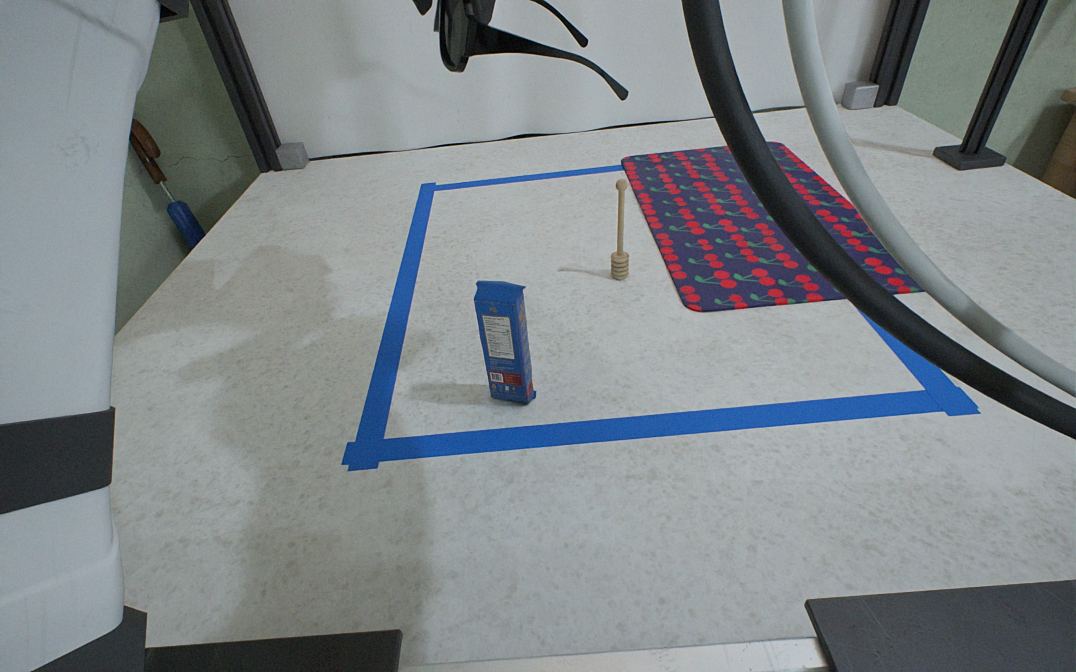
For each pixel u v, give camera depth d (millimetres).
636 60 939
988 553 336
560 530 376
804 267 588
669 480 399
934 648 258
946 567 332
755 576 339
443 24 415
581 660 274
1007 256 574
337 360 546
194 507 422
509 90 966
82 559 159
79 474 158
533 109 989
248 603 357
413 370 523
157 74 1088
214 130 1157
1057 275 541
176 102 1122
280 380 531
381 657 278
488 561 364
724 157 836
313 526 398
